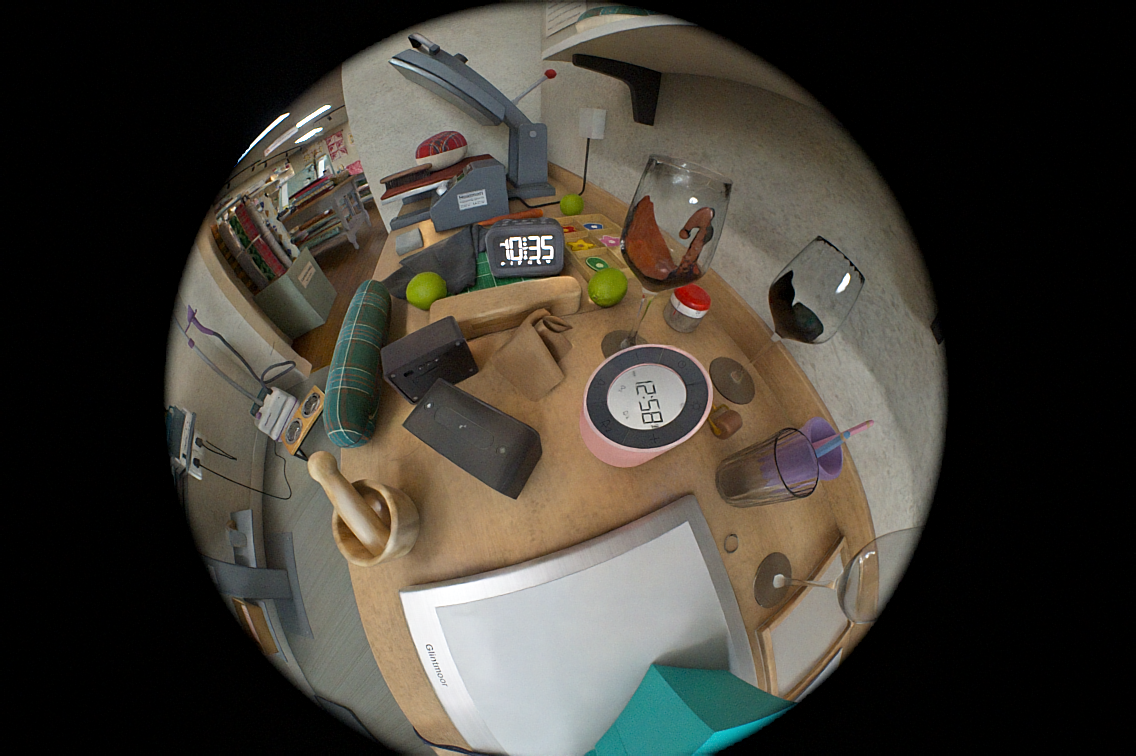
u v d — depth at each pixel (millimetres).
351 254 2238
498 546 208
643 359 223
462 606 161
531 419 276
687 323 331
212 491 426
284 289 1154
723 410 284
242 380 884
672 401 201
